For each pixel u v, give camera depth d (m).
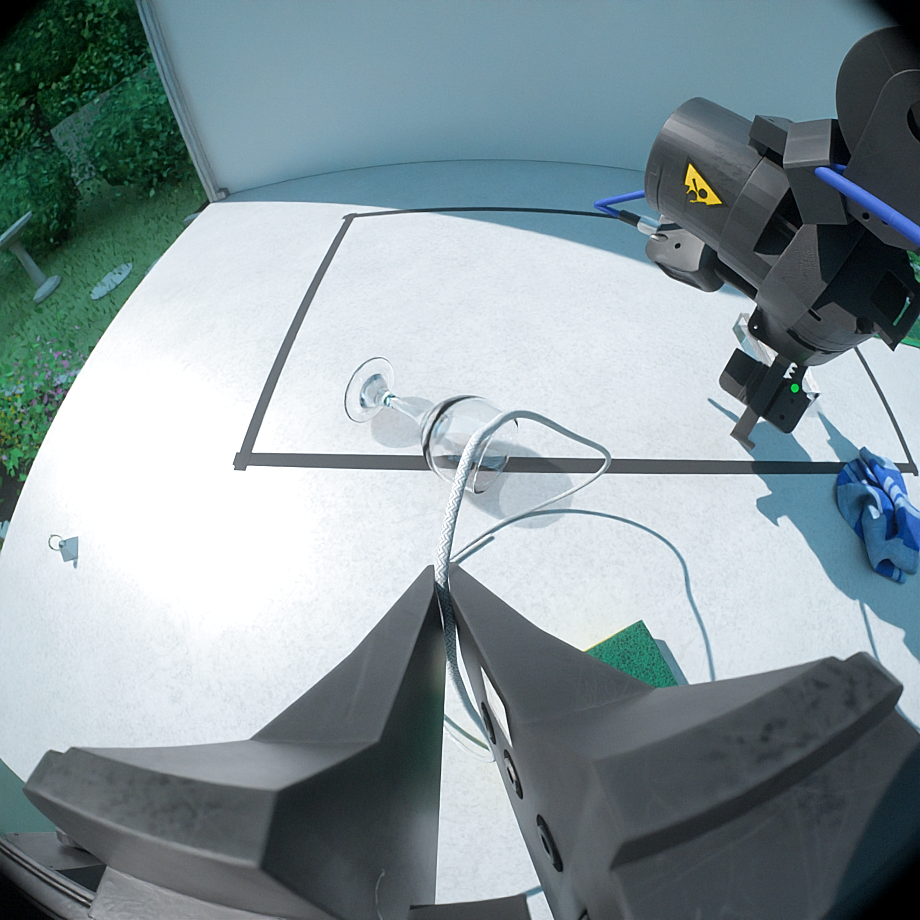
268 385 0.342
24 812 0.280
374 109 0.503
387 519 0.272
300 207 0.534
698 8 0.280
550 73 0.435
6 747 0.159
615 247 0.423
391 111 0.508
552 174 0.540
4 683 0.193
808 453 0.273
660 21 0.320
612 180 0.530
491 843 0.164
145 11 0.252
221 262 0.473
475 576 0.250
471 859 0.159
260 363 0.358
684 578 0.236
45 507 0.293
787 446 0.278
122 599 0.246
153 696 0.209
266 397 0.335
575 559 0.250
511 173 0.544
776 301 0.119
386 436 0.306
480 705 0.069
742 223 0.109
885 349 0.335
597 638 0.224
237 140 0.526
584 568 0.247
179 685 0.214
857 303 0.092
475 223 0.459
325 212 0.512
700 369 0.323
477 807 0.177
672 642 0.217
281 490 0.288
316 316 0.385
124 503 0.290
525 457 0.289
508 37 0.389
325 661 0.226
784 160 0.075
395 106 0.500
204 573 0.257
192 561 0.262
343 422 0.315
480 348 0.346
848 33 0.193
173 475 0.301
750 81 0.356
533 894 0.143
